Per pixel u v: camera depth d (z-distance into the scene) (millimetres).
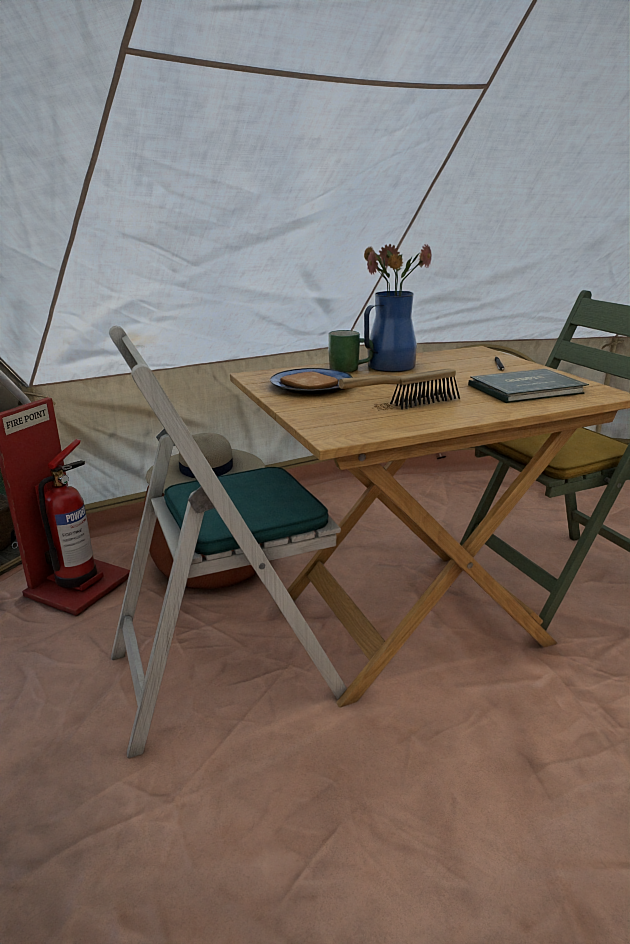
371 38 1160
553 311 2368
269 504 1409
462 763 1340
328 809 1242
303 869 1130
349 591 1930
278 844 1175
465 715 1465
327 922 1047
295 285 1902
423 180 1648
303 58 1153
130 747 1350
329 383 1476
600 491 2579
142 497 2326
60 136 1199
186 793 1276
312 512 1375
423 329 2445
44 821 1222
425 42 1212
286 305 2016
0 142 1227
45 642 1719
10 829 1207
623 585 1952
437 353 1825
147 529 1552
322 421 1271
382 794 1272
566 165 1632
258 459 2029
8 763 1349
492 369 1649
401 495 1298
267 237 1619
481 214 1796
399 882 1108
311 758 1355
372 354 1632
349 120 1335
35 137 1207
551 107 1458
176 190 1371
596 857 1147
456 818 1220
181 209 1430
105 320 1774
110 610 1852
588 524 1659
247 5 1028
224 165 1343
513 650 1673
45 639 1731
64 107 1145
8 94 1137
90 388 2096
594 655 1653
